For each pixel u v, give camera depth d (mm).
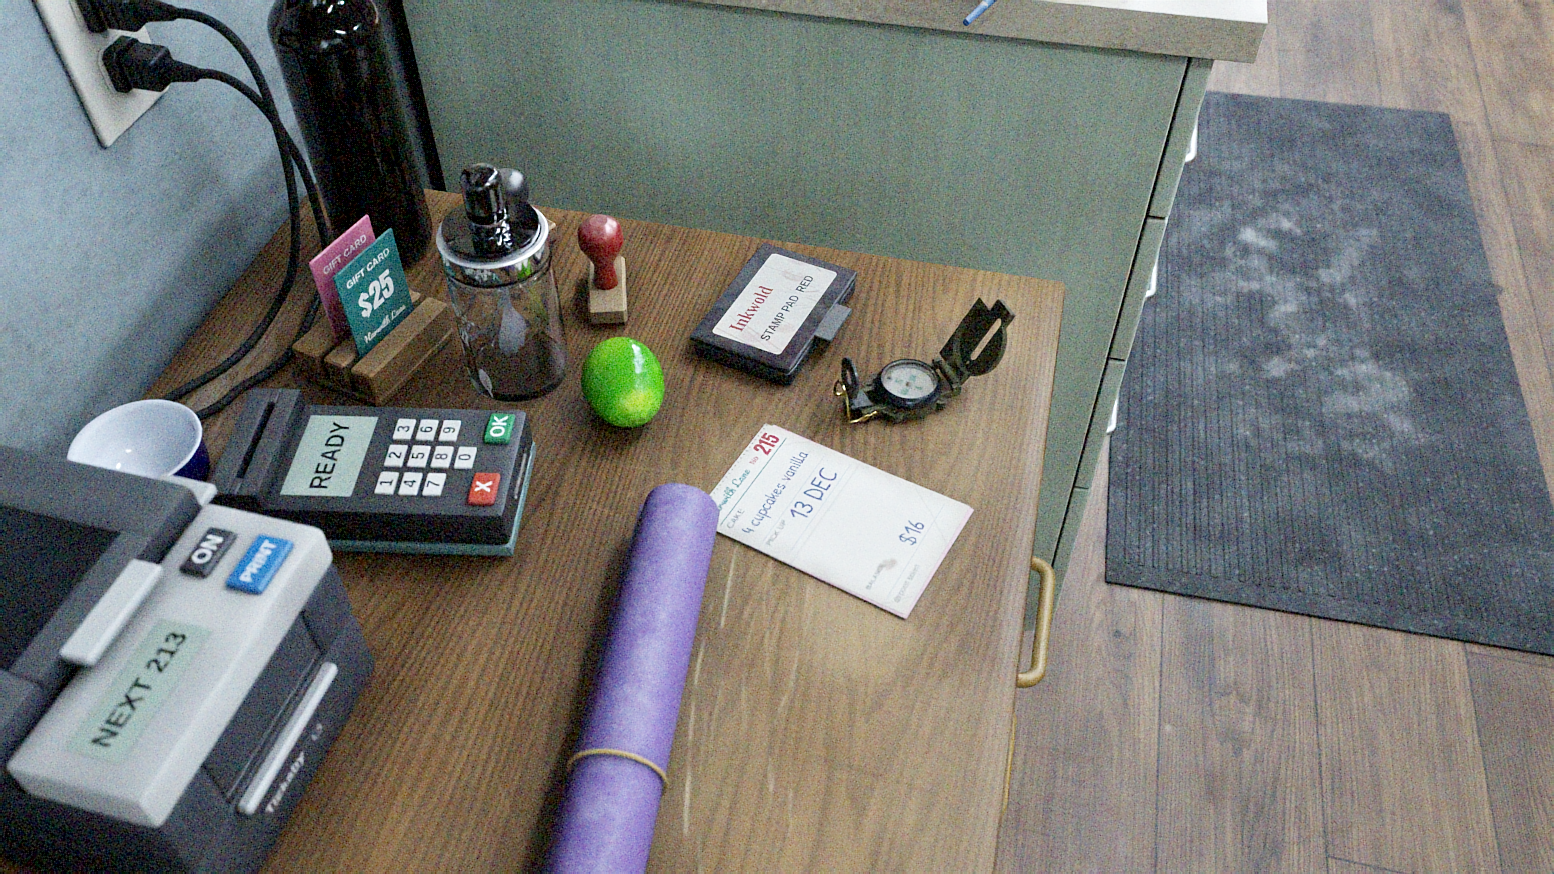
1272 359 1936
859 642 694
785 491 765
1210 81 2467
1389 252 2105
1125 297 1113
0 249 722
